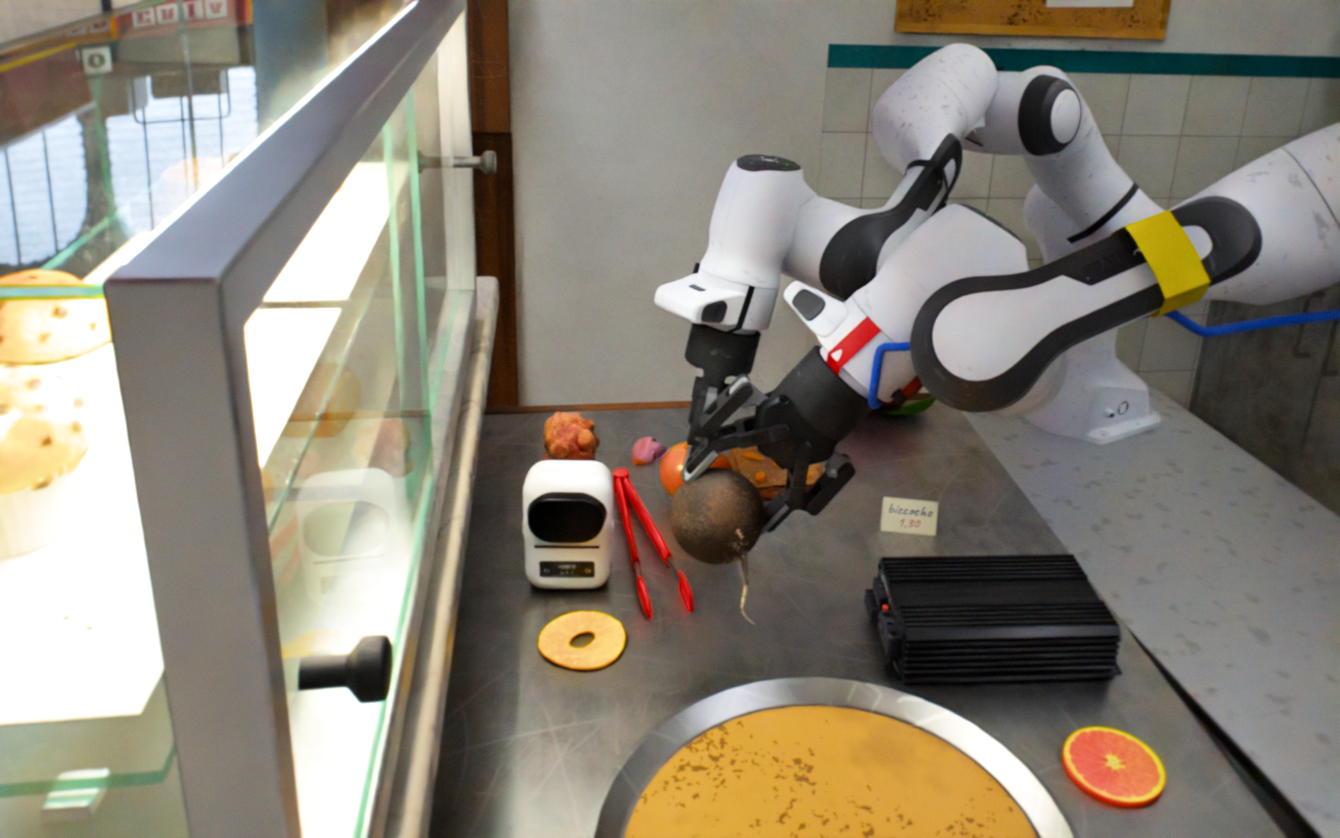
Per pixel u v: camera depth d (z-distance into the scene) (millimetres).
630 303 2384
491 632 961
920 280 885
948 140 1224
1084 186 1524
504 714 868
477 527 1115
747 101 2277
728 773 816
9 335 516
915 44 2297
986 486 1242
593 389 2438
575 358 2406
